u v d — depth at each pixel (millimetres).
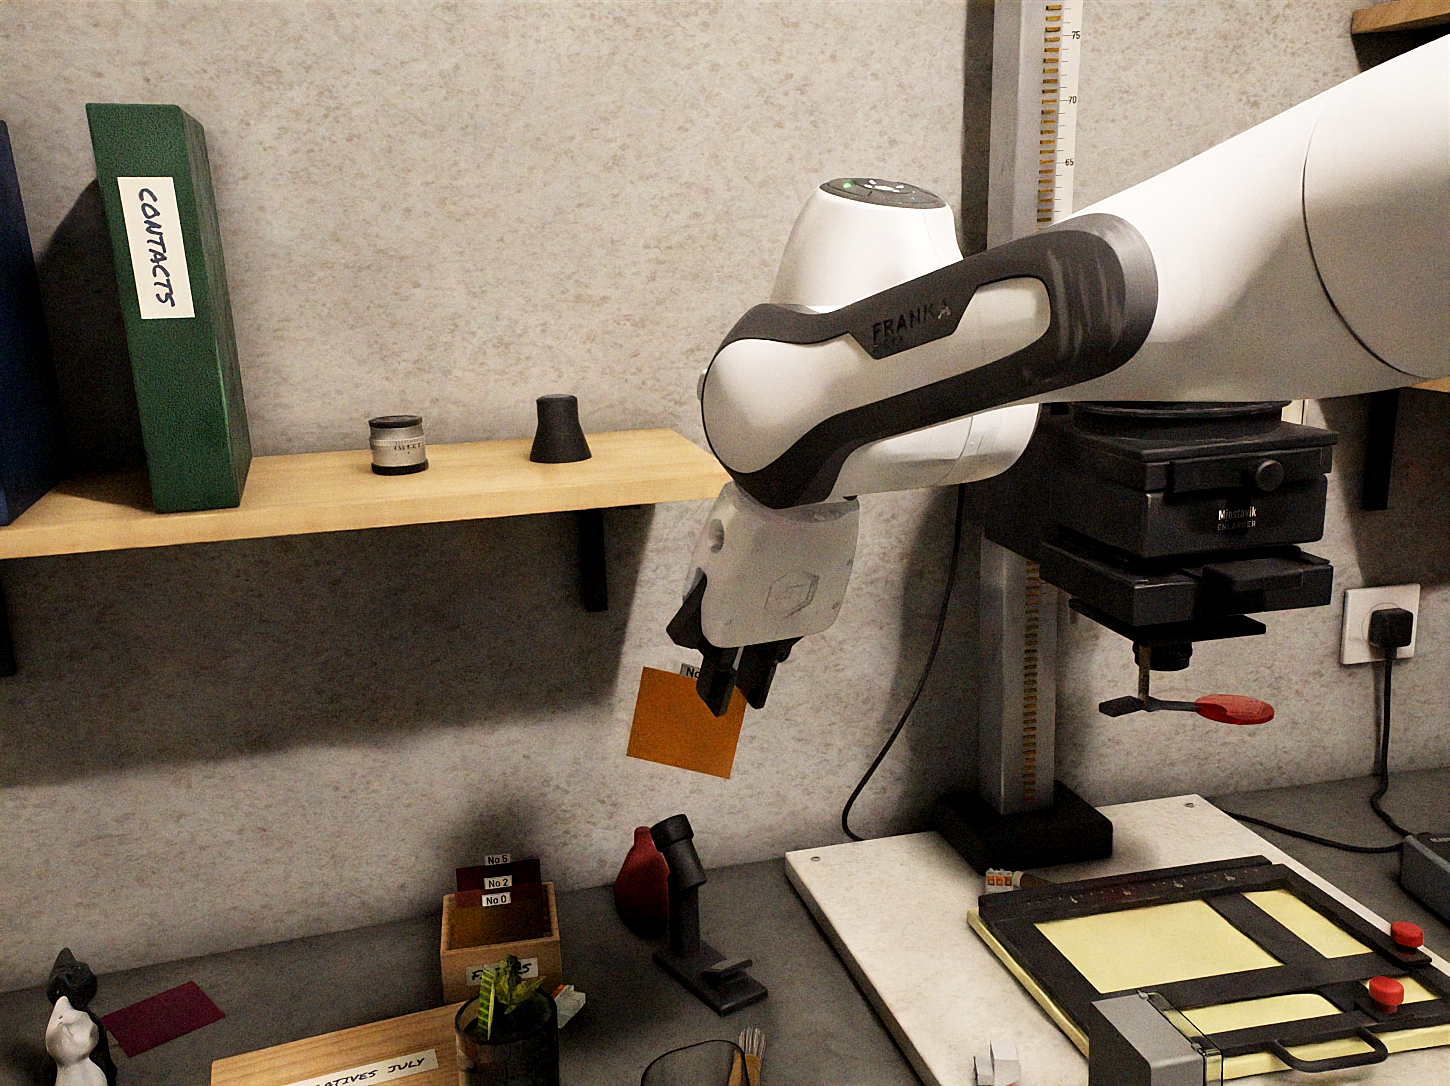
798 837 1427
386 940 1299
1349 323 475
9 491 963
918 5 1253
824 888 1306
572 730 1336
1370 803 1514
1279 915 1212
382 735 1290
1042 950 1142
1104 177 1336
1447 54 449
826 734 1407
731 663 898
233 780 1266
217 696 1244
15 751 1214
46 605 1191
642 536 1306
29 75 1098
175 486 975
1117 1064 920
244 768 1265
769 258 1273
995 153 1230
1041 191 1204
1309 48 1357
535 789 1341
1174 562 1023
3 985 1260
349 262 1183
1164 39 1318
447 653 1286
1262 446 978
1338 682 1547
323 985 1232
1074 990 1086
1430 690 1579
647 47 1203
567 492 1032
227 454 979
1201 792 1538
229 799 1269
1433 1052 1057
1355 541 1508
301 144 1153
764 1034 1129
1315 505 1001
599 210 1224
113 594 1202
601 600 1297
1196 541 984
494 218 1204
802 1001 1172
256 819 1280
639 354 1264
